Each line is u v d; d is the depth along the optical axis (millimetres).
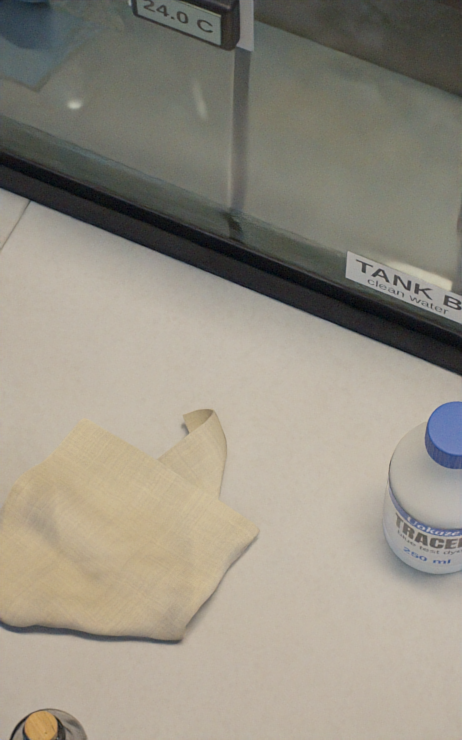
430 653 1069
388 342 1147
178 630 1063
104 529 1092
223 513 1097
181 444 1108
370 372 1144
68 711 1058
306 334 1156
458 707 1055
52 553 1091
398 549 1081
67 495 1098
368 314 1155
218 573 1077
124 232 1182
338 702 1057
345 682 1062
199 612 1081
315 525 1103
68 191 1196
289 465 1119
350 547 1097
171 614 1063
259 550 1097
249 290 1170
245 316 1162
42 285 1174
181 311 1164
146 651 1072
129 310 1165
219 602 1084
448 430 986
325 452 1122
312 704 1057
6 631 1078
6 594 1071
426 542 1047
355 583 1087
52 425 1133
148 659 1070
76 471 1117
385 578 1088
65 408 1137
